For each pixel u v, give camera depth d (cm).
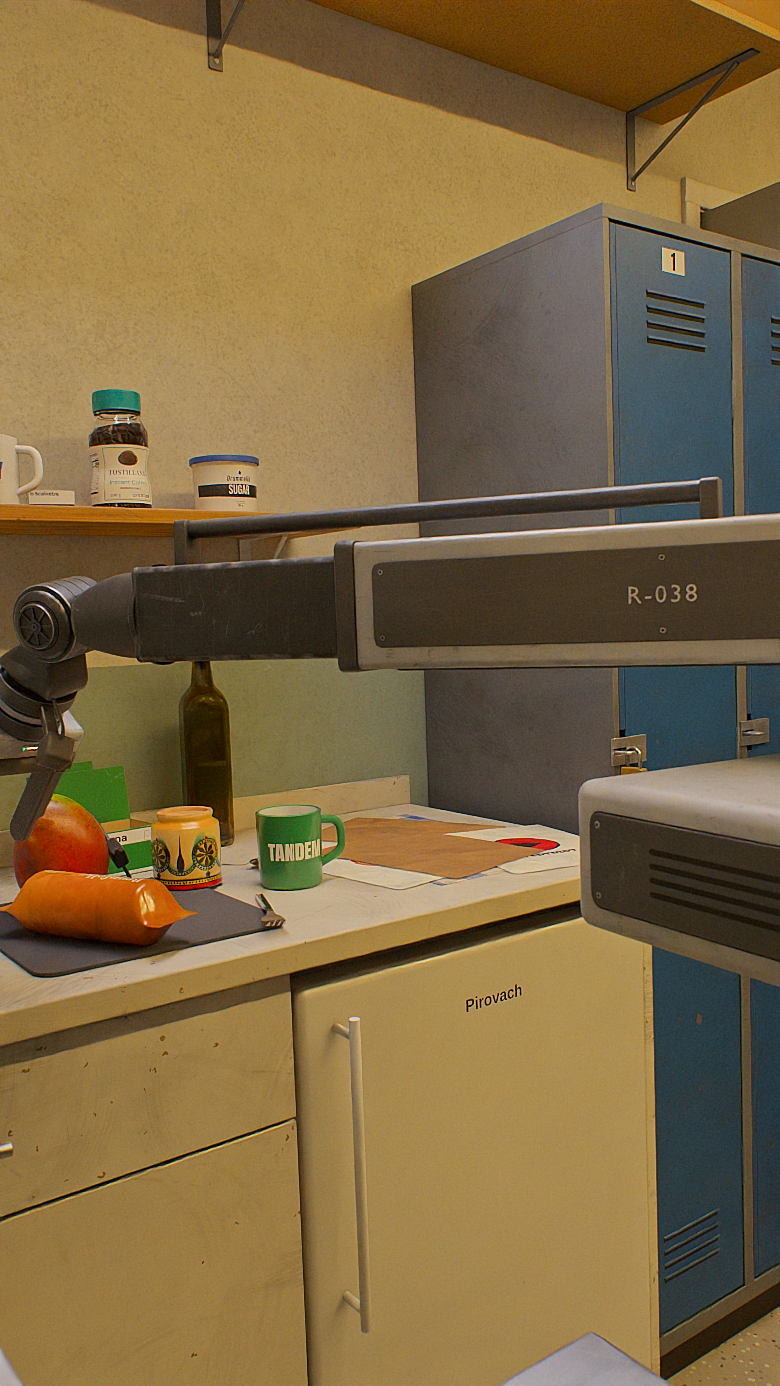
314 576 81.9
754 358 177.4
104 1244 104.1
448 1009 127.9
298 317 179.5
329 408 183.6
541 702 173.1
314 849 135.4
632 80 208.6
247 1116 112.7
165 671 168.1
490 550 75.5
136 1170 105.8
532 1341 137.9
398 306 191.1
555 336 165.1
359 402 187.1
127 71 161.1
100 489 148.7
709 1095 177.8
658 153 217.7
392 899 128.7
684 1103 174.2
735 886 56.1
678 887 59.5
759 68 205.7
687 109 221.6
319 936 114.9
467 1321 131.4
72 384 158.1
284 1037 114.9
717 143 239.1
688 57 200.6
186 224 167.4
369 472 188.8
